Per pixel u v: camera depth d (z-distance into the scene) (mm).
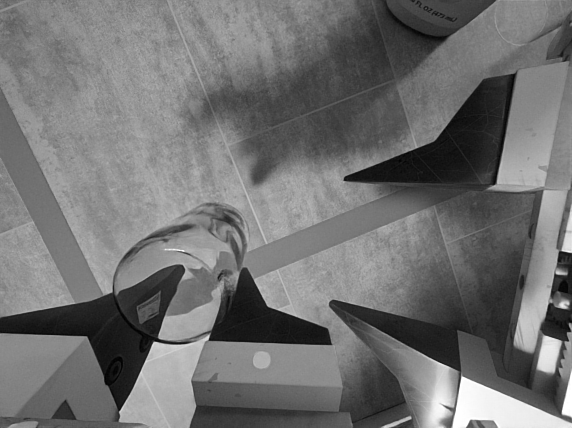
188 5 192
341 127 208
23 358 62
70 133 199
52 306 215
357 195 216
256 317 80
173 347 225
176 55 195
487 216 224
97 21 190
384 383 240
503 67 209
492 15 203
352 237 220
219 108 202
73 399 64
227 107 202
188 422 235
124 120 199
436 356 94
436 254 226
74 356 64
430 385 93
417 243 224
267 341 70
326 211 216
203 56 196
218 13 193
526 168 74
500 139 79
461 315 235
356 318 119
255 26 196
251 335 72
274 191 212
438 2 169
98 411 73
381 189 216
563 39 80
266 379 57
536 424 74
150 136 202
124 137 201
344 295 227
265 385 56
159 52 195
